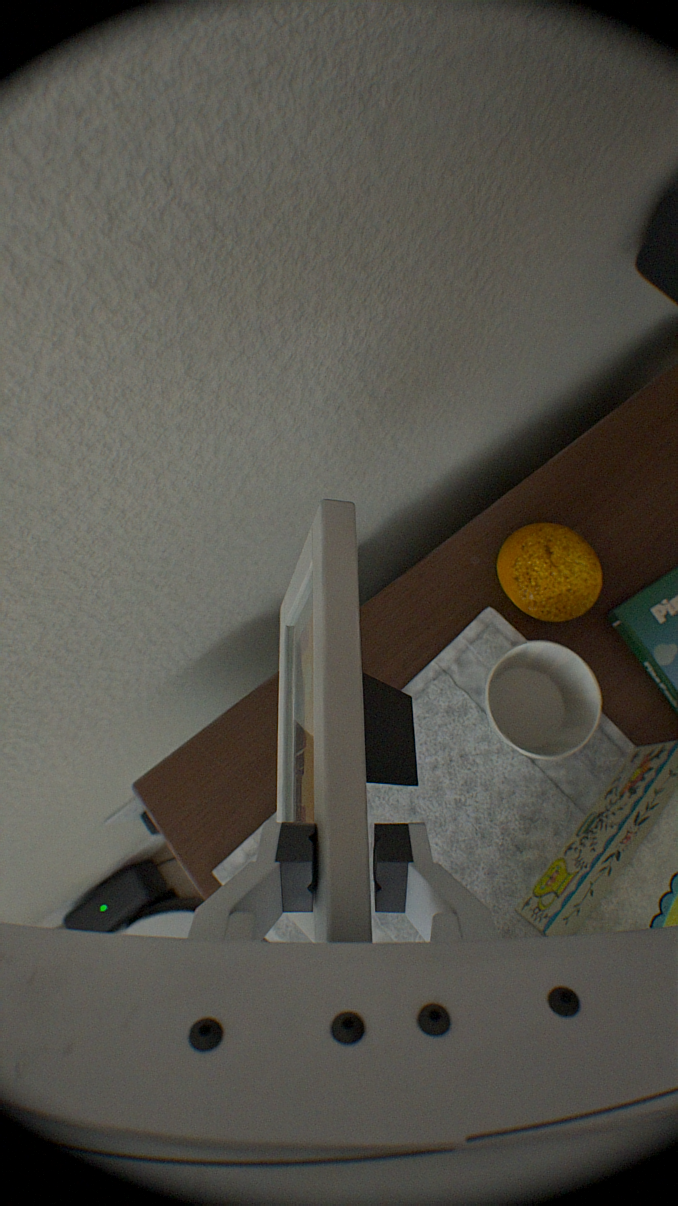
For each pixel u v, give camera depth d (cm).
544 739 36.4
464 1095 7.5
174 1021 8.5
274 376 22.5
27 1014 8.3
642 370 63.5
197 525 27.2
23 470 17.5
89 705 34.5
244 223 15.9
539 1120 7.0
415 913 13.6
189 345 18.3
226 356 19.9
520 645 34.2
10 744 31.2
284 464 28.2
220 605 36.3
